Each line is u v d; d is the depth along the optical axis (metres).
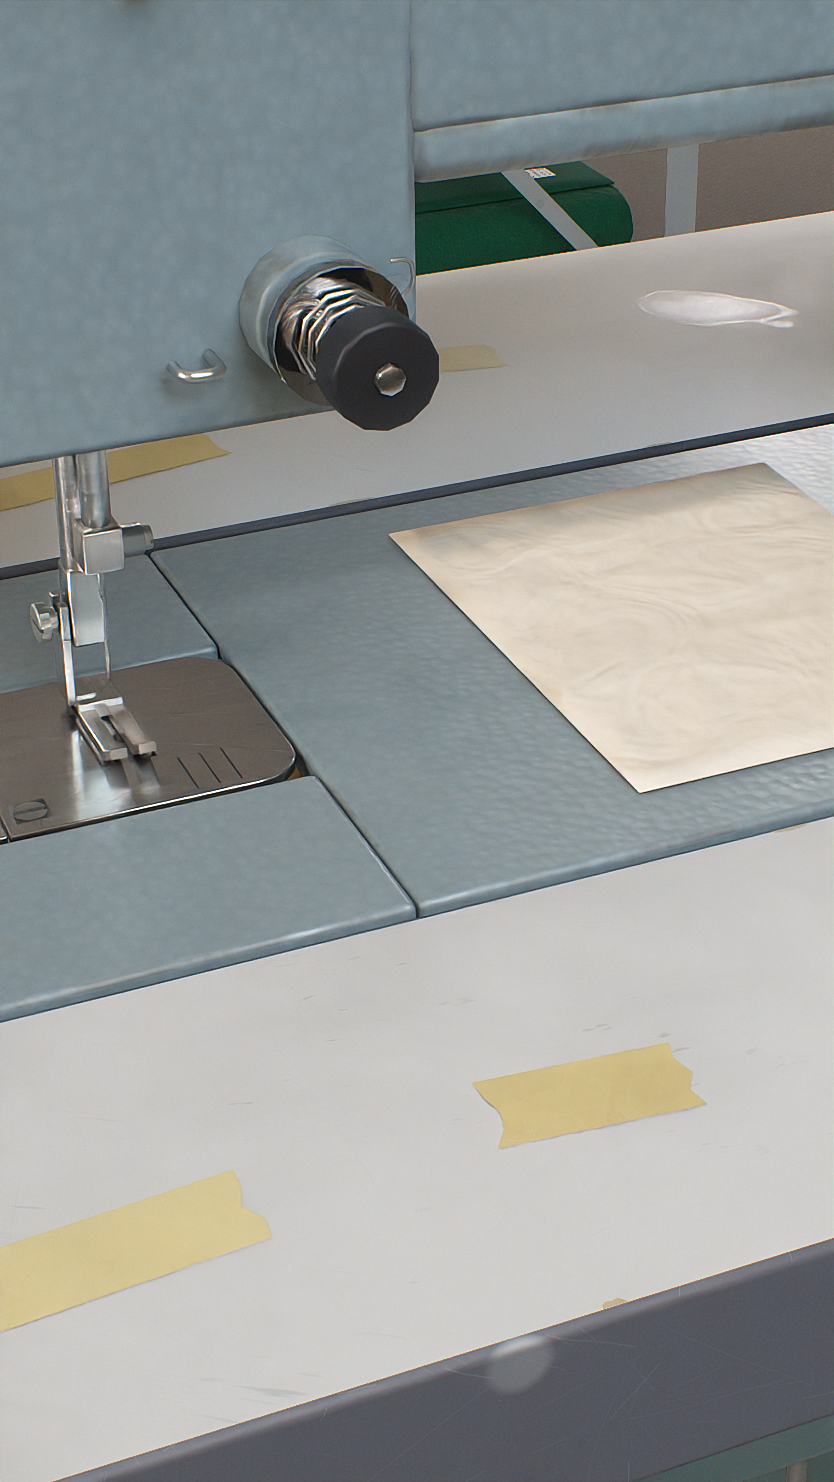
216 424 0.490
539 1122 0.447
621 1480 0.425
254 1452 0.387
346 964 0.490
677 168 2.578
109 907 0.508
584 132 0.492
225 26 0.454
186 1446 0.382
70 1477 0.377
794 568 0.635
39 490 0.682
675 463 0.694
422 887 0.513
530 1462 0.413
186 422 0.487
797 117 0.510
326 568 0.640
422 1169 0.437
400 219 0.485
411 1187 0.433
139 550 0.544
